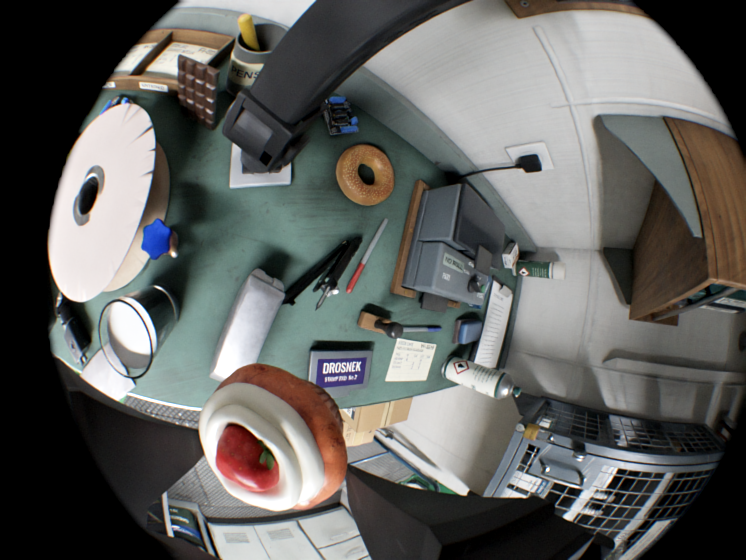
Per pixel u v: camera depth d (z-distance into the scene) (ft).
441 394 3.373
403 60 0.715
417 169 1.392
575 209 1.575
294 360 0.960
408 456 3.467
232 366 0.614
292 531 2.627
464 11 0.374
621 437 1.328
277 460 0.177
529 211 1.932
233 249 0.733
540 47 0.429
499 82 0.723
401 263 1.318
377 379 1.332
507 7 0.290
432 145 1.288
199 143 0.524
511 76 0.660
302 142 0.502
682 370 0.919
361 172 1.112
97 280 0.173
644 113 0.393
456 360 1.777
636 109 0.413
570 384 2.082
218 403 0.190
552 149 1.044
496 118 0.981
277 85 0.294
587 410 1.759
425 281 1.222
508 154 1.232
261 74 0.262
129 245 0.274
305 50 0.229
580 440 1.125
